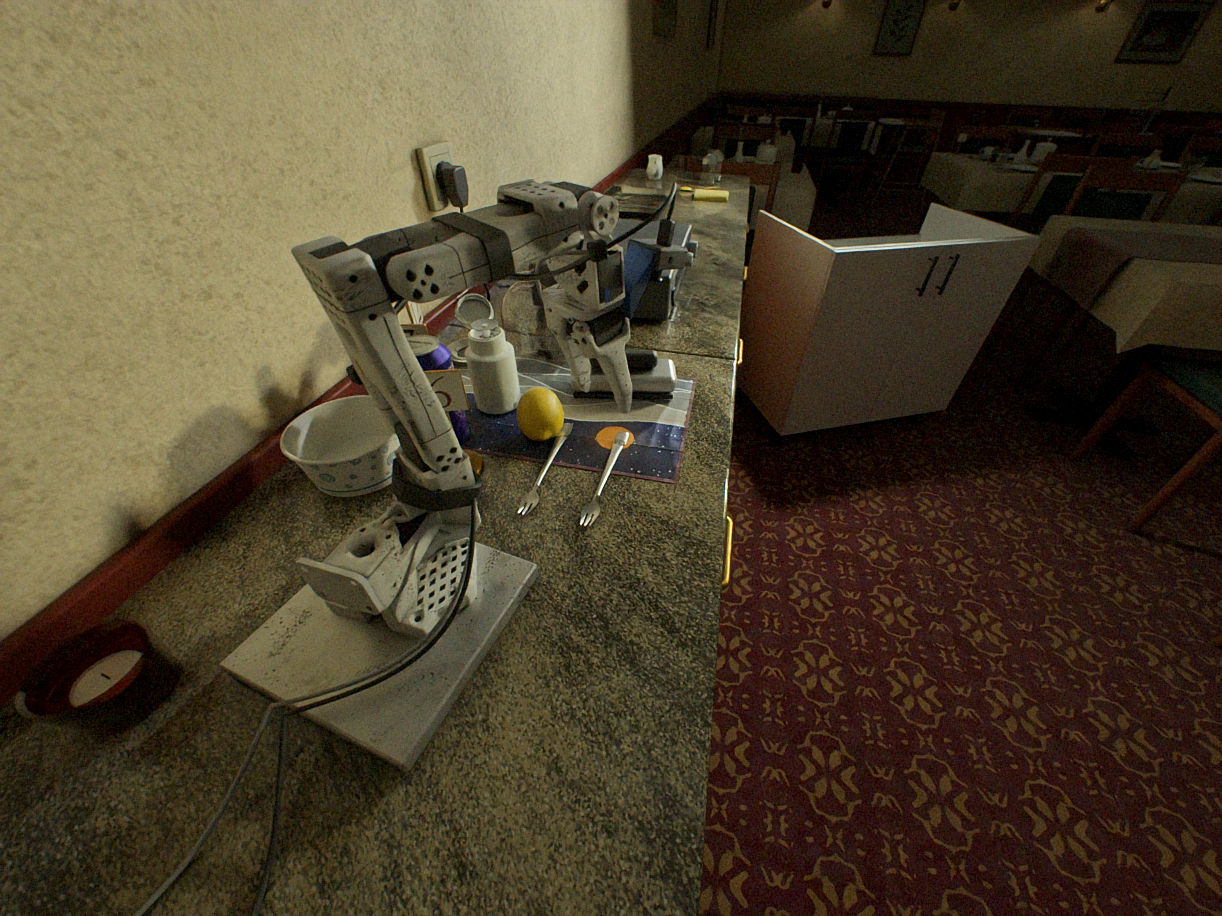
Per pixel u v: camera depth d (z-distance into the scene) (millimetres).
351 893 252
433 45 661
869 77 5445
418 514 348
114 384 364
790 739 1116
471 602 366
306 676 321
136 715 316
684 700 332
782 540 1579
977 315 1712
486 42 788
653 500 481
